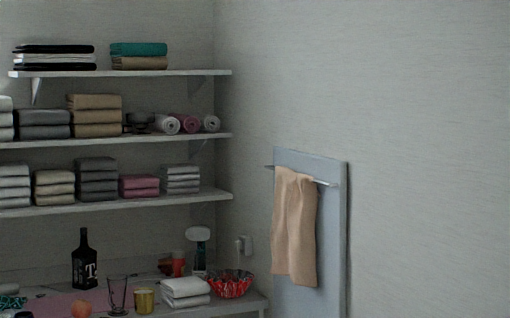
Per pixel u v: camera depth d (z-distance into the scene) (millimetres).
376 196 2484
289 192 2899
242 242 3417
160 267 3603
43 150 3454
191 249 3794
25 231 3463
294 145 2992
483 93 1999
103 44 3508
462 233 2107
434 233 2219
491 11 1956
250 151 3384
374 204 2497
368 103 2495
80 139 3220
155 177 3448
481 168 2022
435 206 2207
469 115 2053
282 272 2982
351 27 2564
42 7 3384
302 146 2931
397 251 2394
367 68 2489
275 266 3012
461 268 2119
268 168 3055
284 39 3019
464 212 2094
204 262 3596
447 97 2131
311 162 2805
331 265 2714
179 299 3136
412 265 2326
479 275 2054
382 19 2397
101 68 3516
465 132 2071
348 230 2656
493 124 1972
